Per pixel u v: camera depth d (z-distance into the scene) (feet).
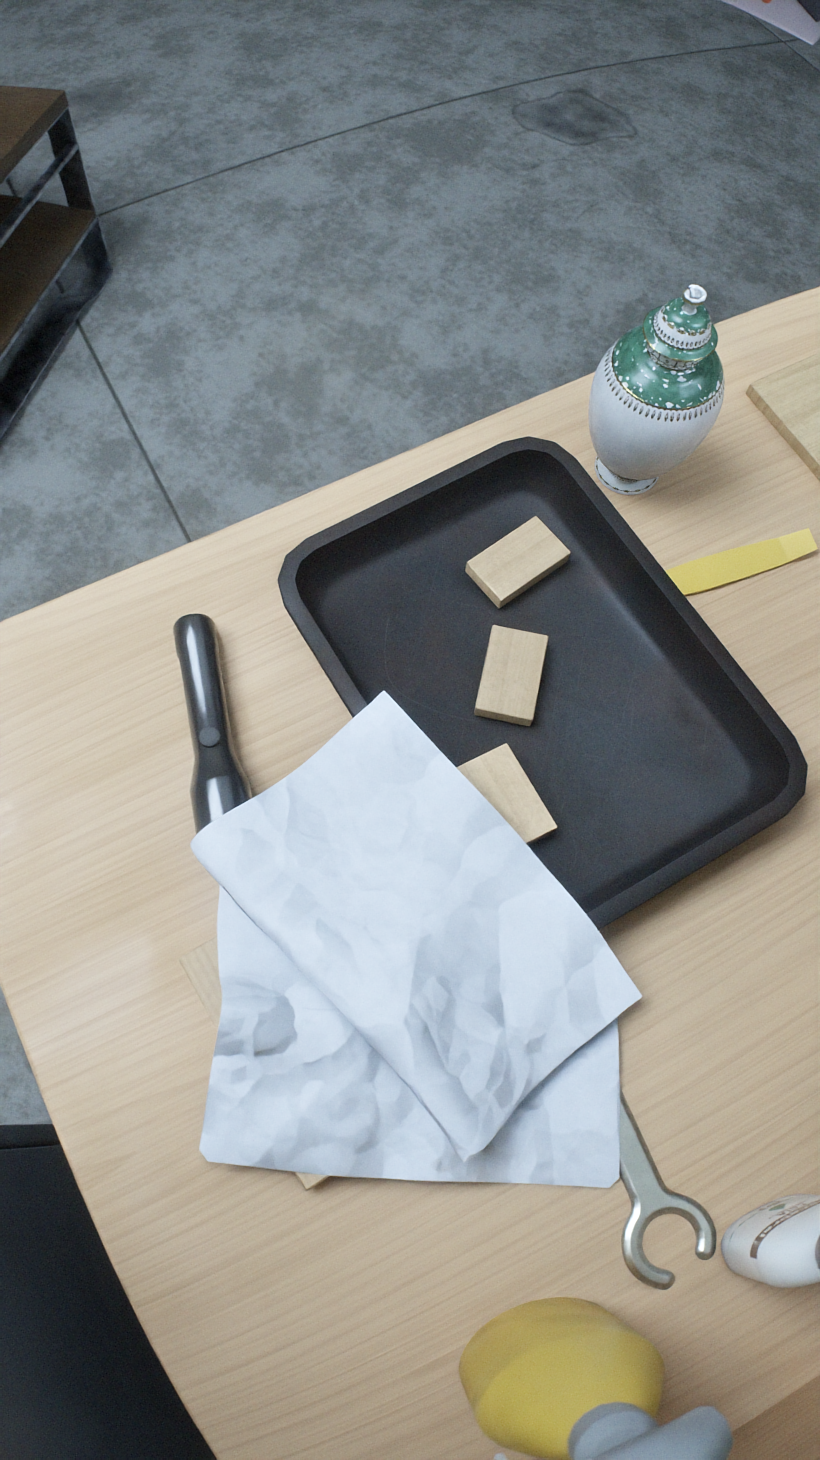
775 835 1.939
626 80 7.209
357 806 1.855
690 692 2.043
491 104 7.033
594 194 6.660
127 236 6.500
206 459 5.825
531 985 1.726
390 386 6.025
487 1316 1.624
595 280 6.351
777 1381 1.555
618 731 2.018
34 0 7.816
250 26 7.470
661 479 2.250
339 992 1.663
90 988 1.831
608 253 6.444
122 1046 1.792
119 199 6.642
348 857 1.817
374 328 6.193
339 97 7.056
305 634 1.976
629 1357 1.234
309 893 1.762
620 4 7.719
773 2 7.824
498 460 2.136
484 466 2.127
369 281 6.339
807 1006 1.817
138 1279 1.645
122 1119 1.746
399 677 2.063
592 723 2.024
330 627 2.106
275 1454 1.528
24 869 1.914
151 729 2.022
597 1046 1.772
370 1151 1.659
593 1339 1.298
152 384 6.029
